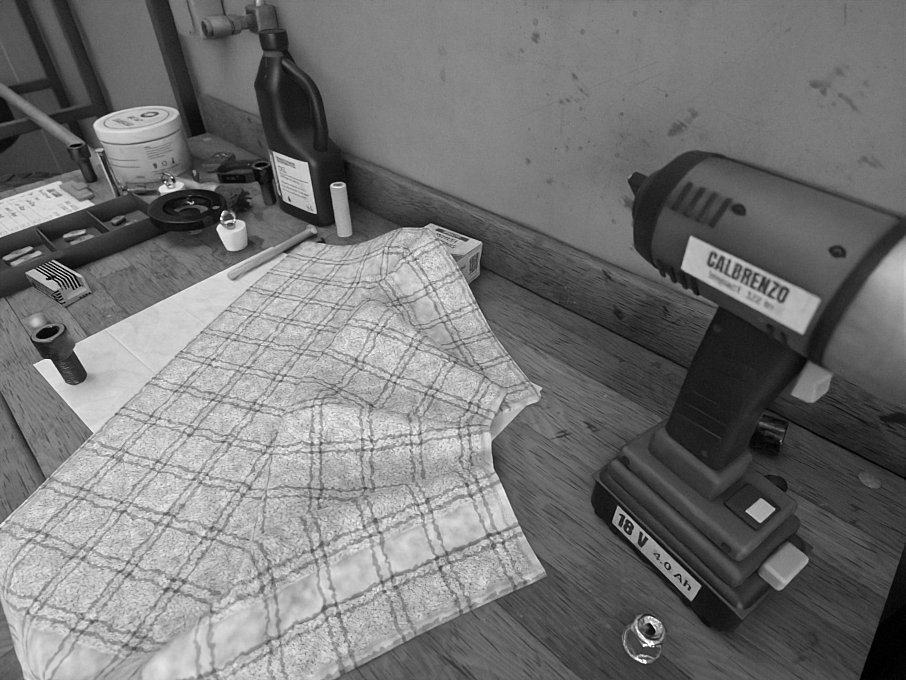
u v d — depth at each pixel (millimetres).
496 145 589
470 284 643
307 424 440
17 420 480
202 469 434
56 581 361
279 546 340
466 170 639
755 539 309
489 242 638
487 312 601
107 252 696
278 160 724
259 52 829
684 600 349
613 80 463
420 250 583
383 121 702
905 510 406
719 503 327
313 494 404
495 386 483
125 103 1387
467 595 356
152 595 356
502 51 526
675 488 336
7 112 1830
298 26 731
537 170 566
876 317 197
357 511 379
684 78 422
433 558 375
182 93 1011
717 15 385
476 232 646
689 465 329
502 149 586
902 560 483
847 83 351
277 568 333
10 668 1079
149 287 642
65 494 416
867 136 357
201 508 406
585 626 345
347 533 370
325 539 362
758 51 378
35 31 1584
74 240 725
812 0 343
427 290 587
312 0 685
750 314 245
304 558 349
